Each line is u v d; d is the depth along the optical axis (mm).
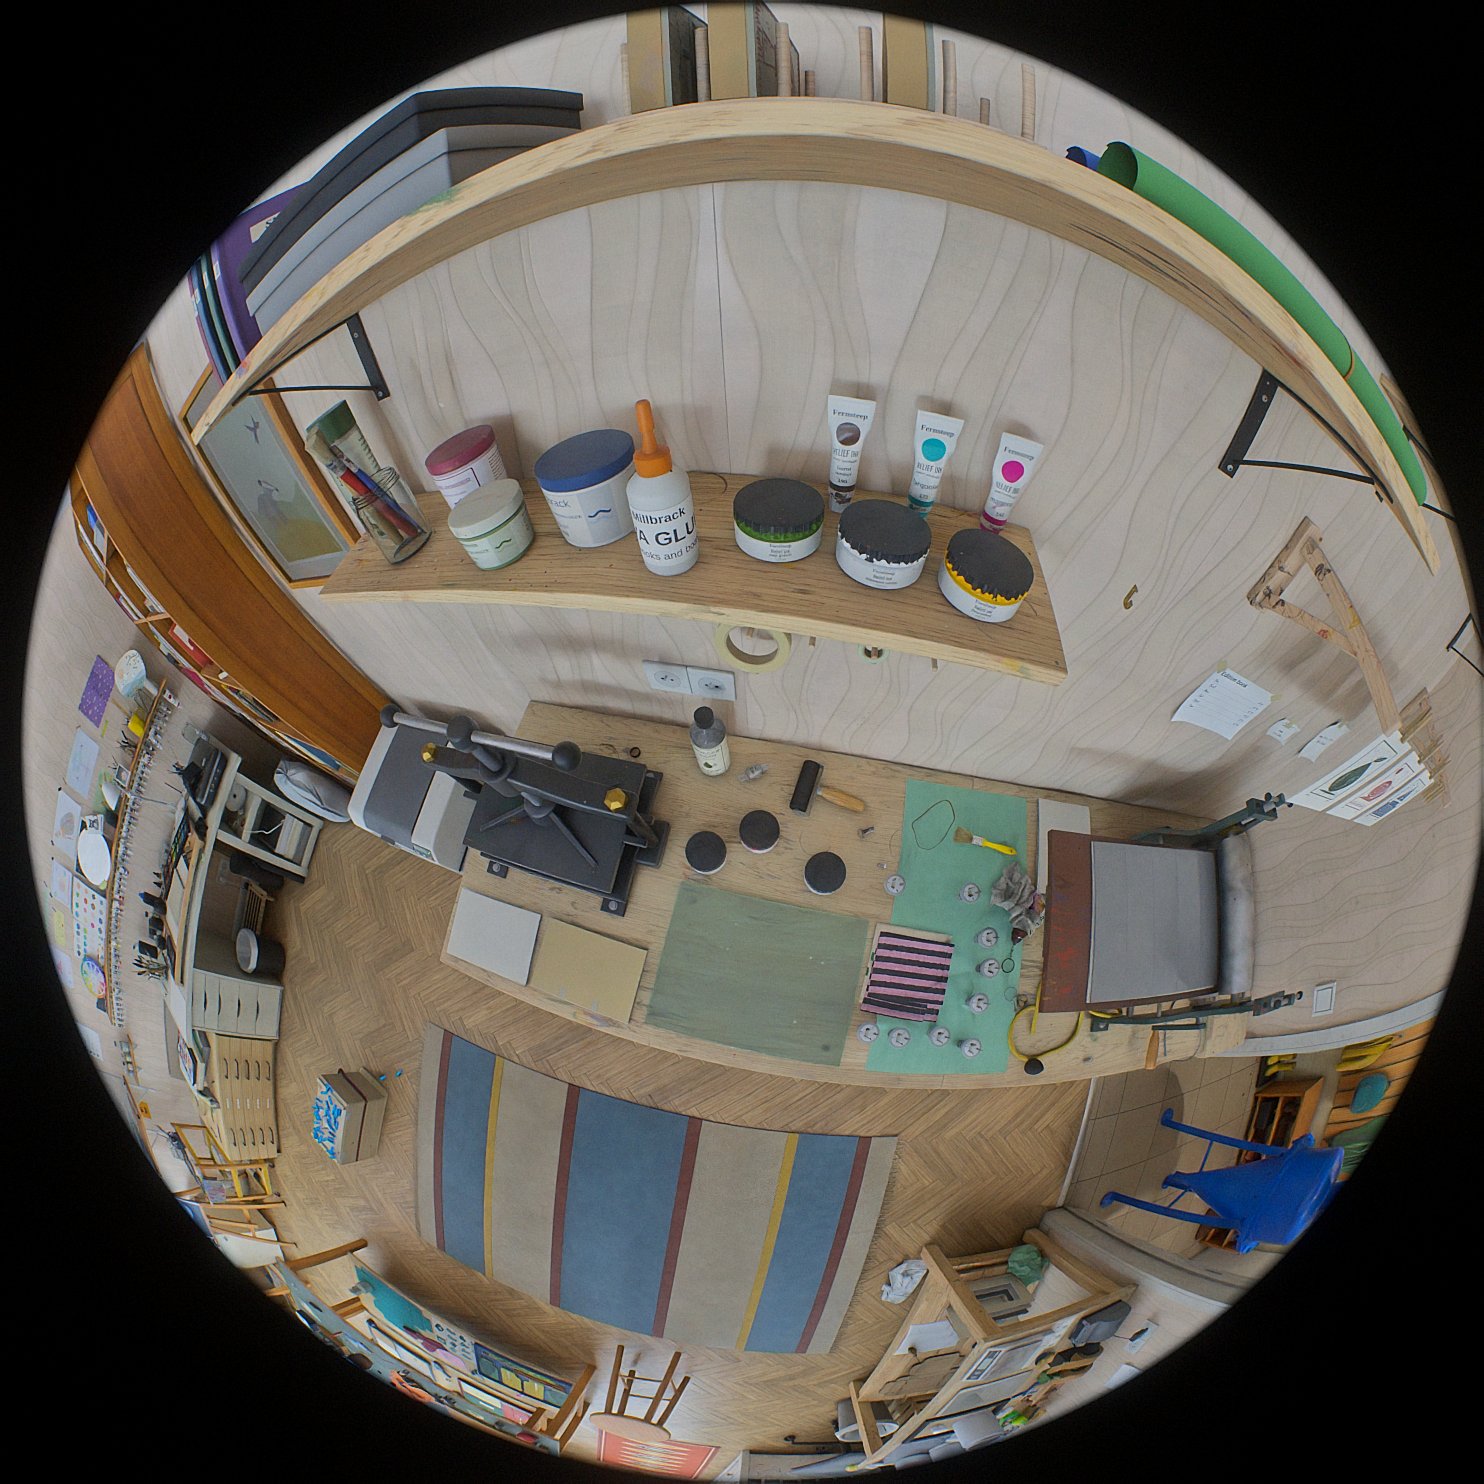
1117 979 519
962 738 810
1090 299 169
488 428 360
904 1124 1232
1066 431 292
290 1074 1076
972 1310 463
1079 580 436
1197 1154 806
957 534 329
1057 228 106
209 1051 626
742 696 844
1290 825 630
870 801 911
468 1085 1263
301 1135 893
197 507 348
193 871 842
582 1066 1353
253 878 1365
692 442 408
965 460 360
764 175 134
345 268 69
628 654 791
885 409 337
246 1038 916
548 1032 1407
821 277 234
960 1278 665
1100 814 873
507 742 518
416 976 1463
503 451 429
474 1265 772
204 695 1196
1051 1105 1183
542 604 378
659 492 290
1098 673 559
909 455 374
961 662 340
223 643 559
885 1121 1244
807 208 176
